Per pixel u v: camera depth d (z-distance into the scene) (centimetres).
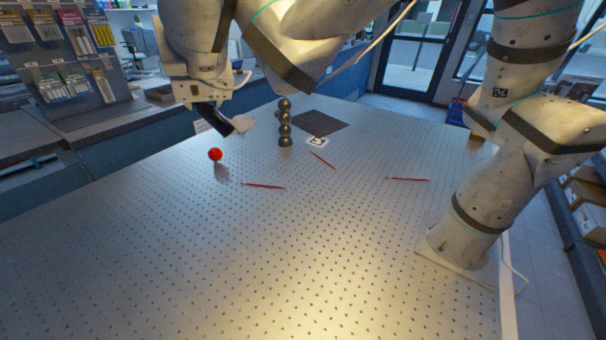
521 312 131.9
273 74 31.9
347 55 312.8
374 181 88.6
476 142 115.3
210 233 67.4
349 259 61.6
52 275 56.4
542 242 171.4
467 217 53.8
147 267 58.6
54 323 48.2
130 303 51.7
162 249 62.8
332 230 69.3
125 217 71.6
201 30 32.1
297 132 119.9
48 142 97.2
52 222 69.4
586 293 136.5
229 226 69.6
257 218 72.4
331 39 30.4
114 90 129.6
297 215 73.9
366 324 49.3
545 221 188.1
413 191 84.4
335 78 305.5
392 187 85.9
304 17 28.6
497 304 53.2
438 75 373.2
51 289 53.7
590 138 36.6
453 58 346.7
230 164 95.6
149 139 126.9
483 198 49.7
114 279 55.9
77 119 114.7
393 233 68.8
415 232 69.3
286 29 29.7
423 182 88.7
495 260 62.3
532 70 38.0
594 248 149.2
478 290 55.7
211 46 35.5
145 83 165.0
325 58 31.8
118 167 118.4
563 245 169.6
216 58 38.6
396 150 107.5
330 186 85.6
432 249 63.5
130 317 49.4
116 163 117.0
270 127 123.9
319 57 31.1
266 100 200.4
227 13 31.5
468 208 53.2
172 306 51.3
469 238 55.6
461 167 97.4
